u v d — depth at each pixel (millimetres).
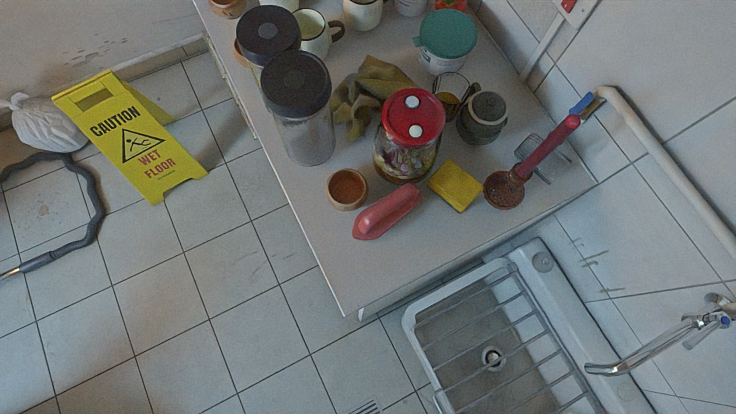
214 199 1776
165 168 1657
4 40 1538
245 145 1860
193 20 1849
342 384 1555
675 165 677
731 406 820
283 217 1757
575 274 1121
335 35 953
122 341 1588
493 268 1264
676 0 580
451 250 831
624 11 658
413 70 965
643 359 696
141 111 1432
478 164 892
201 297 1647
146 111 1442
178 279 1666
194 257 1695
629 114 707
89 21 1627
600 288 1045
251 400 1532
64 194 1769
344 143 901
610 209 887
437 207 859
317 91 662
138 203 1763
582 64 782
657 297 872
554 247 1159
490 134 836
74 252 1692
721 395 828
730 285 701
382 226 807
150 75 1965
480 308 1430
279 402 1532
